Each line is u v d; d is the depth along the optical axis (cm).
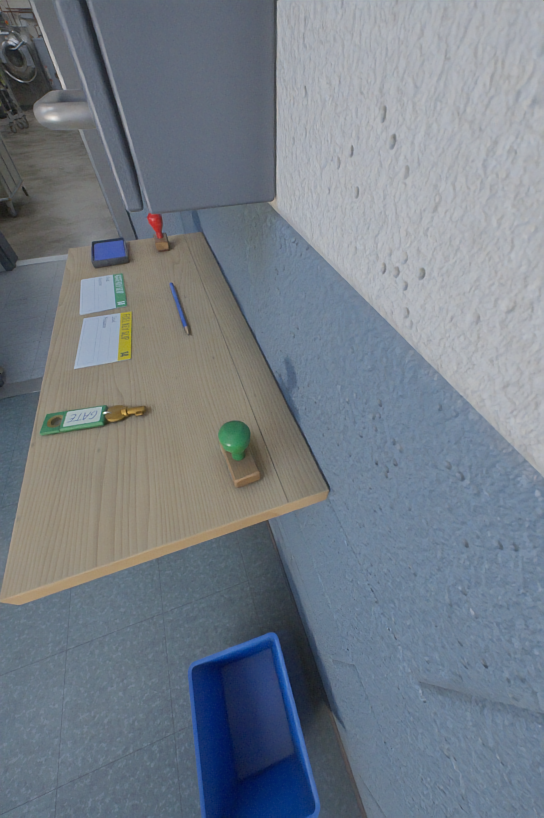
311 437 31.7
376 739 39.7
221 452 32.4
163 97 17.5
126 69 16.3
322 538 38.9
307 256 21.4
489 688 14.8
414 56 9.8
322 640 61.9
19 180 352.8
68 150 539.1
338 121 14.2
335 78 13.6
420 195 10.9
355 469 23.0
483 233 9.2
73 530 27.2
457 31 8.4
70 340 44.6
